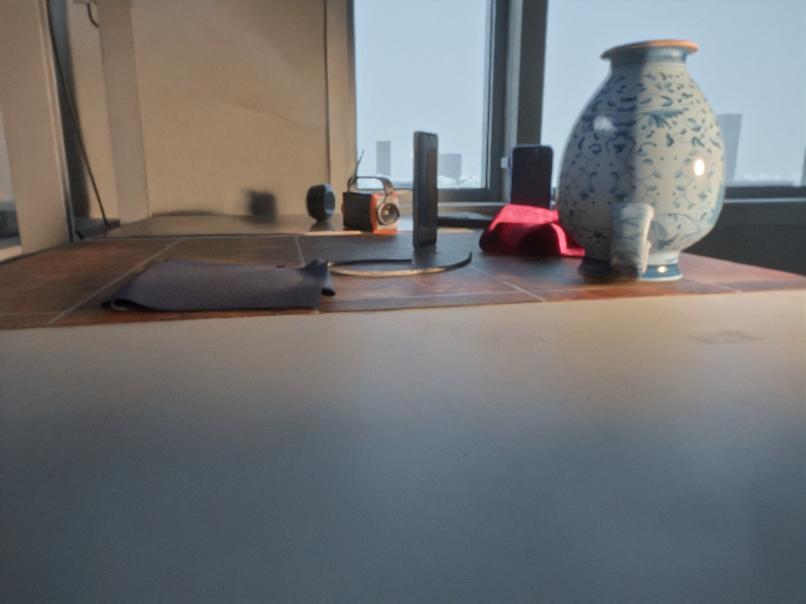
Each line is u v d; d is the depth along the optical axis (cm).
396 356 34.1
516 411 26.1
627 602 14.4
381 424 24.8
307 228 115.1
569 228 59.4
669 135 51.5
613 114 53.8
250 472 20.8
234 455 22.1
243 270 54.0
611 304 47.8
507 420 25.2
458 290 52.9
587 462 21.5
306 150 183.2
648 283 56.0
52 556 16.2
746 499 19.0
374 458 21.8
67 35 163.3
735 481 20.1
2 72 85.3
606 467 21.1
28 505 18.8
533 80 197.4
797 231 227.2
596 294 50.9
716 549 16.4
